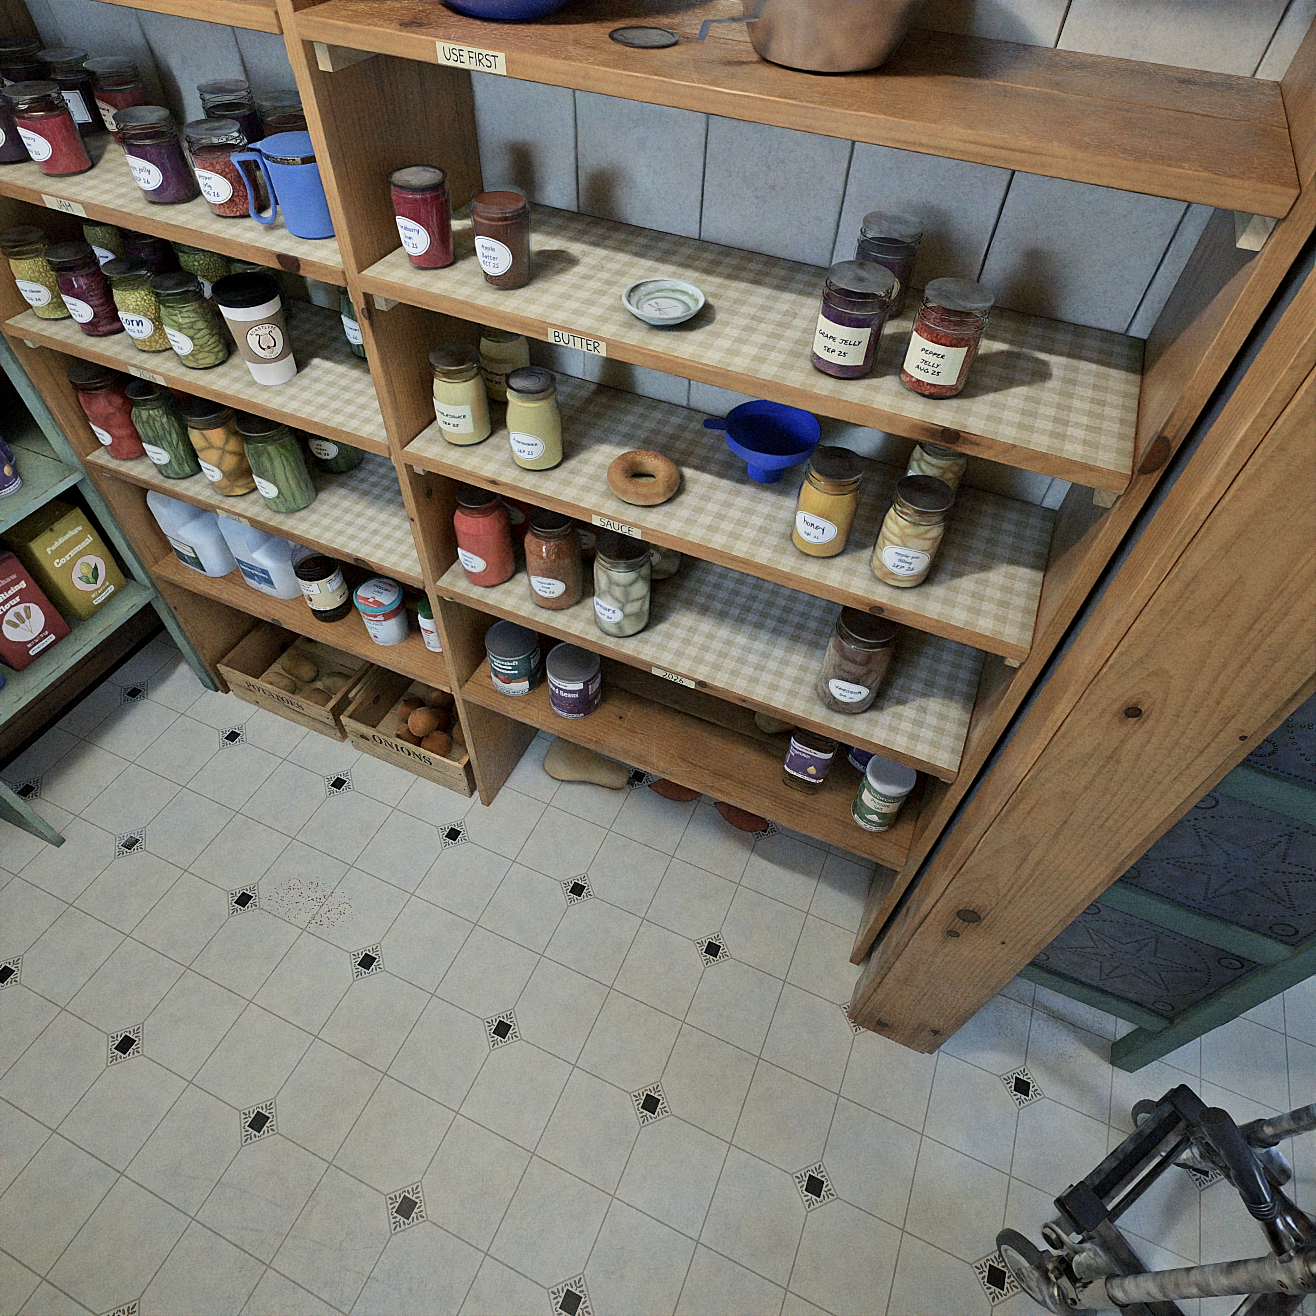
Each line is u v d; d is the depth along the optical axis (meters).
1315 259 0.648
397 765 2.065
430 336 1.187
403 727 2.068
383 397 1.149
